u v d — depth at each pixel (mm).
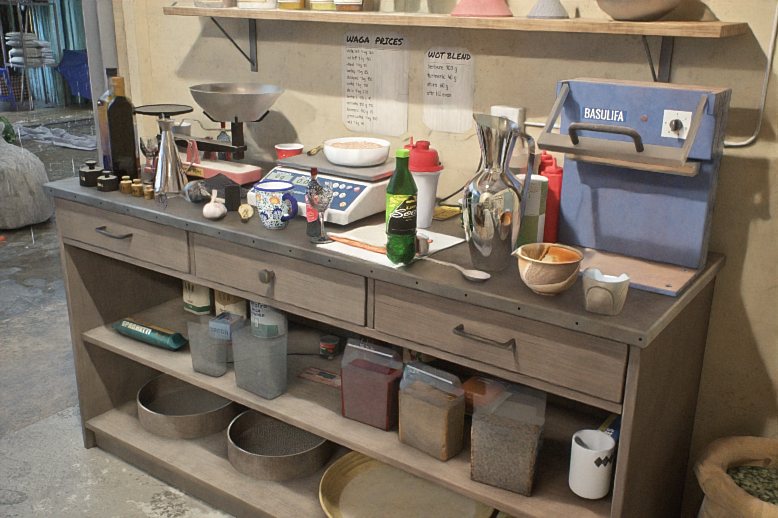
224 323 2341
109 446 2475
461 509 2061
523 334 1462
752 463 1691
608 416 1944
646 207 1595
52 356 3123
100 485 2323
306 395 2042
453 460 1769
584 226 1682
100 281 2412
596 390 1404
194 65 2512
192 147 2263
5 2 8908
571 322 1381
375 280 1635
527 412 1975
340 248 1699
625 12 1550
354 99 2181
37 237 4658
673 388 1595
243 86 2269
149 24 2583
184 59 2531
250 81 2391
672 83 1553
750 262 1691
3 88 9709
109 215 2111
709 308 1729
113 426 2441
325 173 2001
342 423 1913
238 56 2393
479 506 2064
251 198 1992
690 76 1666
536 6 1687
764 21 1563
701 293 1635
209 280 1950
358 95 2170
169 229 1981
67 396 2821
